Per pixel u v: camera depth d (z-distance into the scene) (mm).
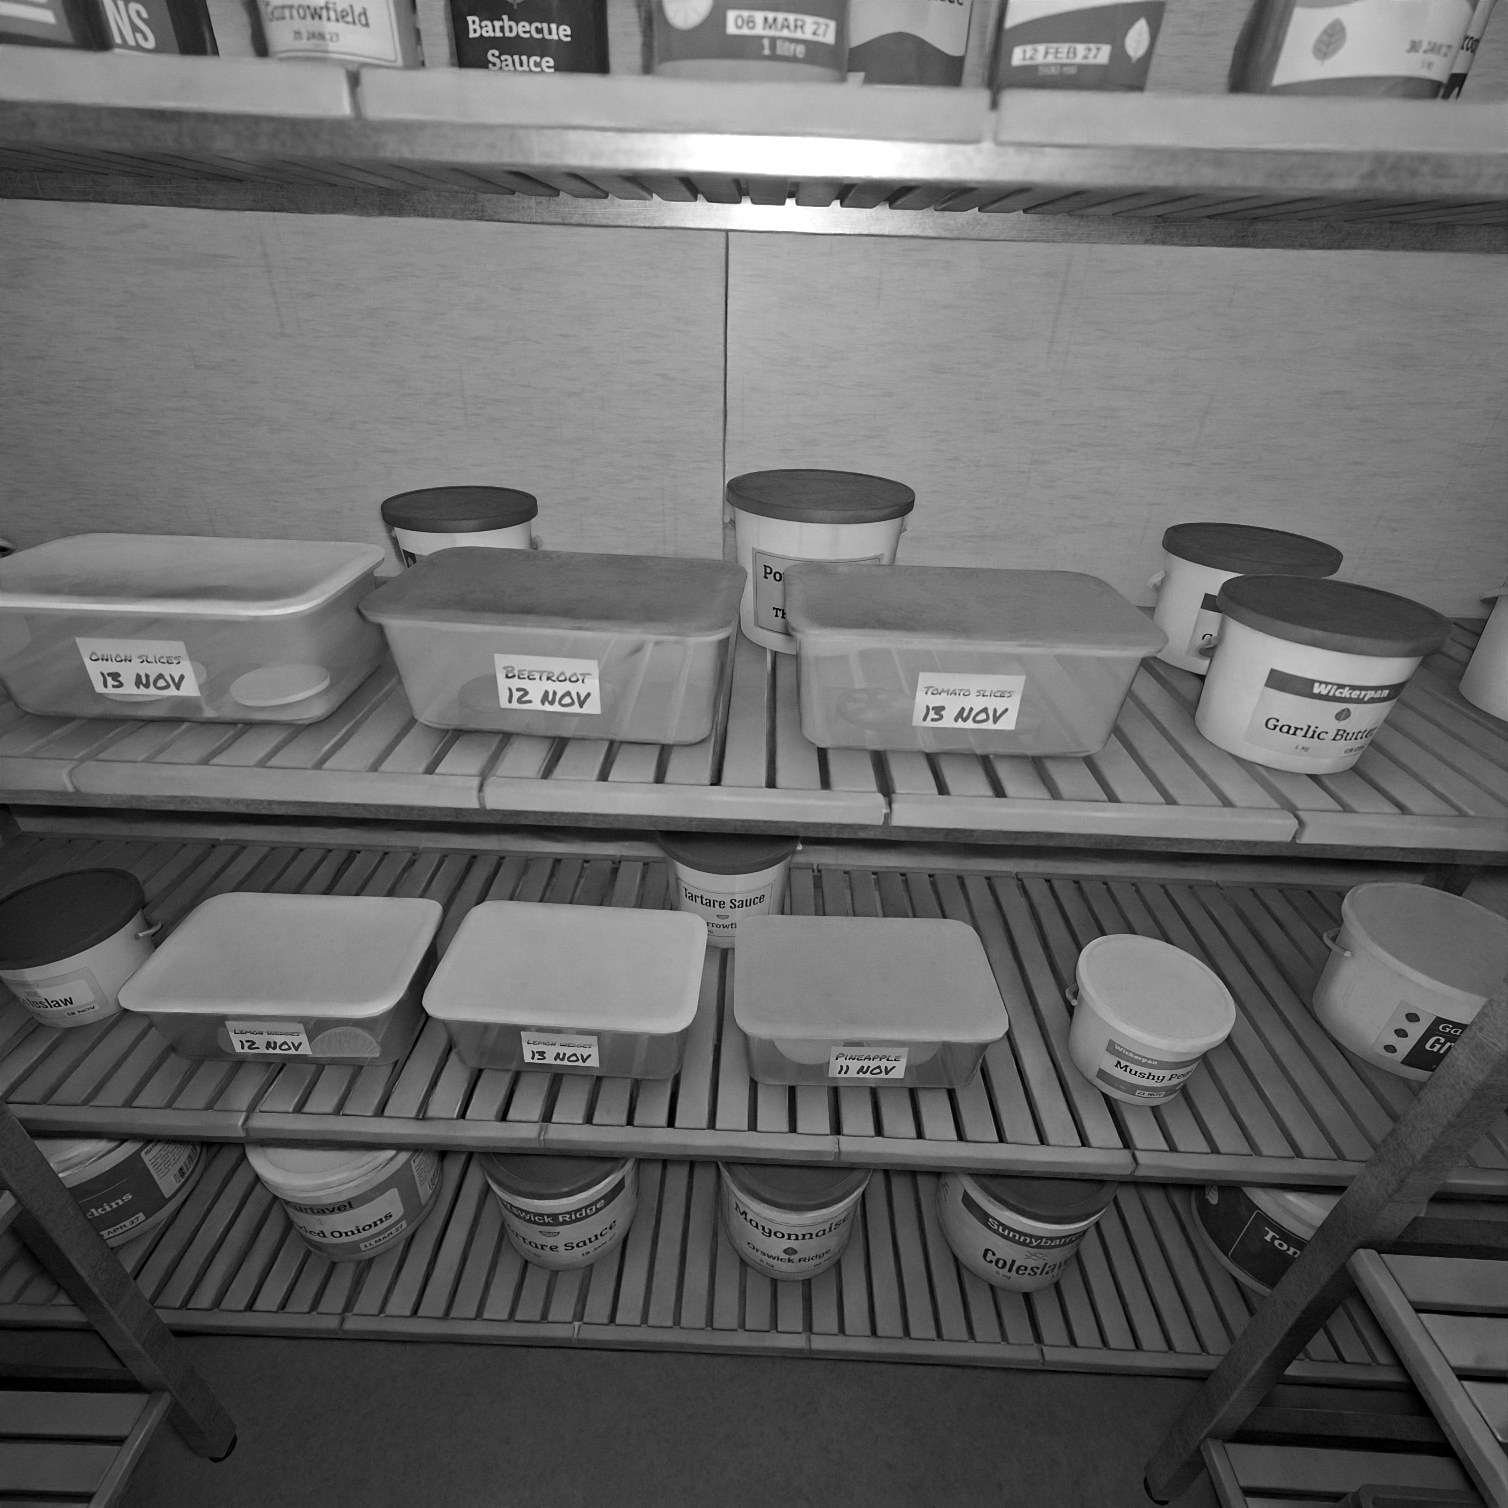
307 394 852
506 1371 1102
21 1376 913
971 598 604
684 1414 1067
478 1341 970
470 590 583
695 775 562
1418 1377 627
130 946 848
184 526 931
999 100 347
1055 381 826
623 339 817
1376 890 882
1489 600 712
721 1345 953
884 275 782
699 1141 748
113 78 351
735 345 817
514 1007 749
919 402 840
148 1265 1009
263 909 855
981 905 1050
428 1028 850
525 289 796
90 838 1115
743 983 781
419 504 754
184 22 527
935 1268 1033
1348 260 767
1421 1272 670
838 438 861
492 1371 1102
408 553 742
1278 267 771
